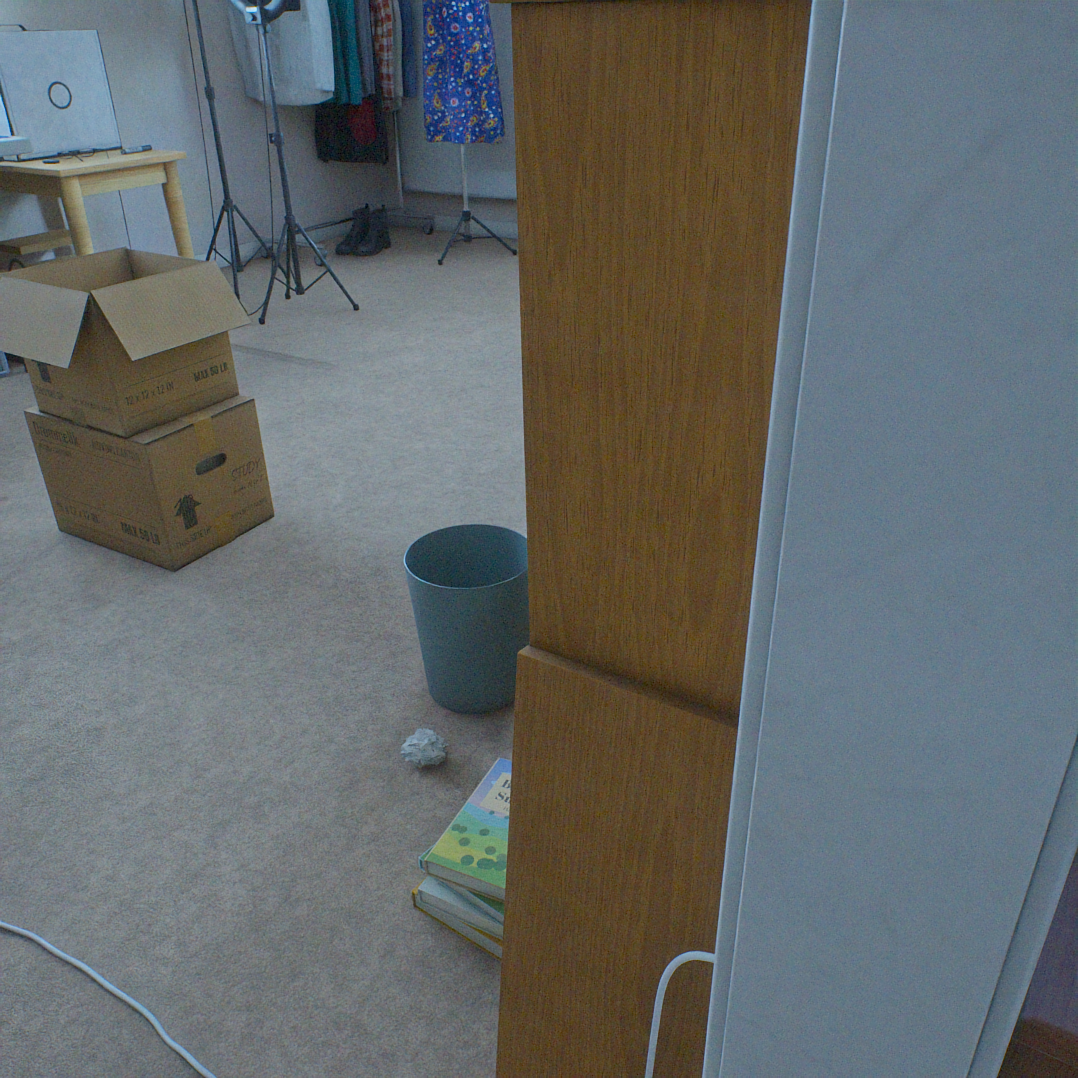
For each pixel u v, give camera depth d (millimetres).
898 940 458
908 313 335
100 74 3482
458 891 1236
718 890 813
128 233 4232
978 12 288
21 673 1773
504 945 978
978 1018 452
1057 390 320
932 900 437
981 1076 475
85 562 2136
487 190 5011
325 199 5180
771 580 418
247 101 4600
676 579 748
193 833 1416
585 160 641
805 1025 518
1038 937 423
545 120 644
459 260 4750
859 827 442
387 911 1286
